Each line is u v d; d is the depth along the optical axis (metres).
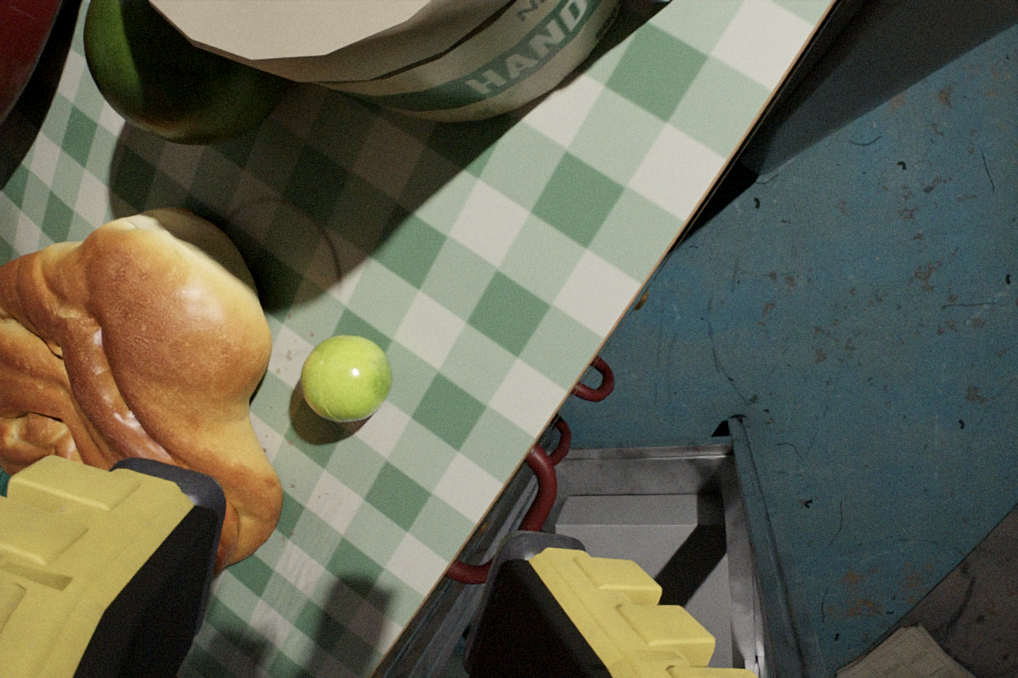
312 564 0.206
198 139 0.143
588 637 0.057
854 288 0.901
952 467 0.911
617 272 0.152
